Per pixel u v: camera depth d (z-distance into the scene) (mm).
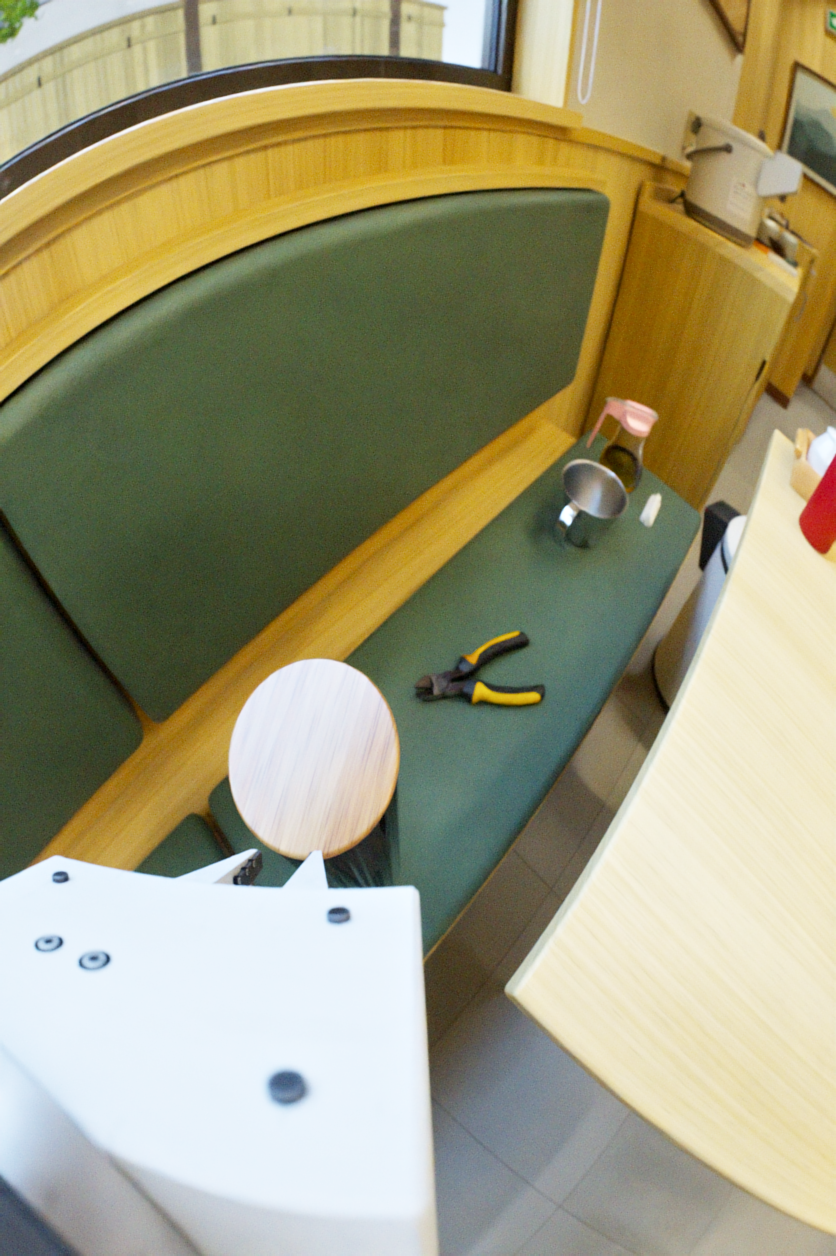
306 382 406
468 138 429
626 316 1012
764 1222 357
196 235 273
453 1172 583
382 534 776
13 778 320
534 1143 611
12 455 213
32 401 212
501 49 430
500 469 916
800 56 654
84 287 246
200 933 81
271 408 392
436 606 666
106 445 278
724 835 244
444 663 621
